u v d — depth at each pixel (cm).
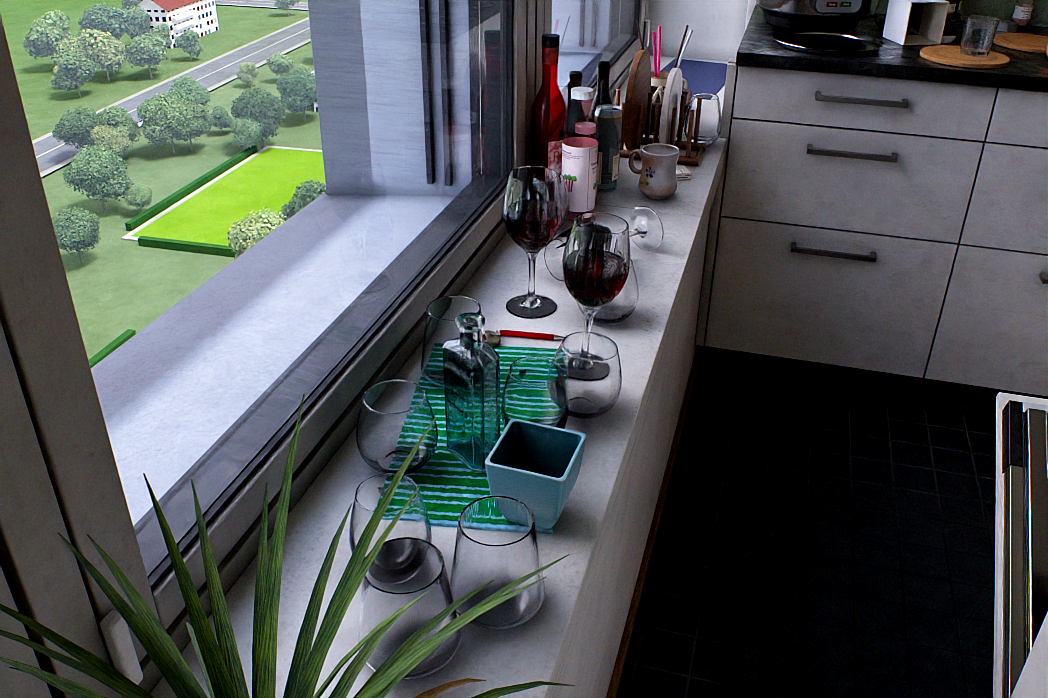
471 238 152.2
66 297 64.5
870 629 177.5
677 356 198.7
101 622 72.5
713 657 171.7
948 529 202.7
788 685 166.0
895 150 212.5
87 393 68.1
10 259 59.0
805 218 226.6
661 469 203.0
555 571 94.8
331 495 105.2
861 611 181.6
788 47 213.4
